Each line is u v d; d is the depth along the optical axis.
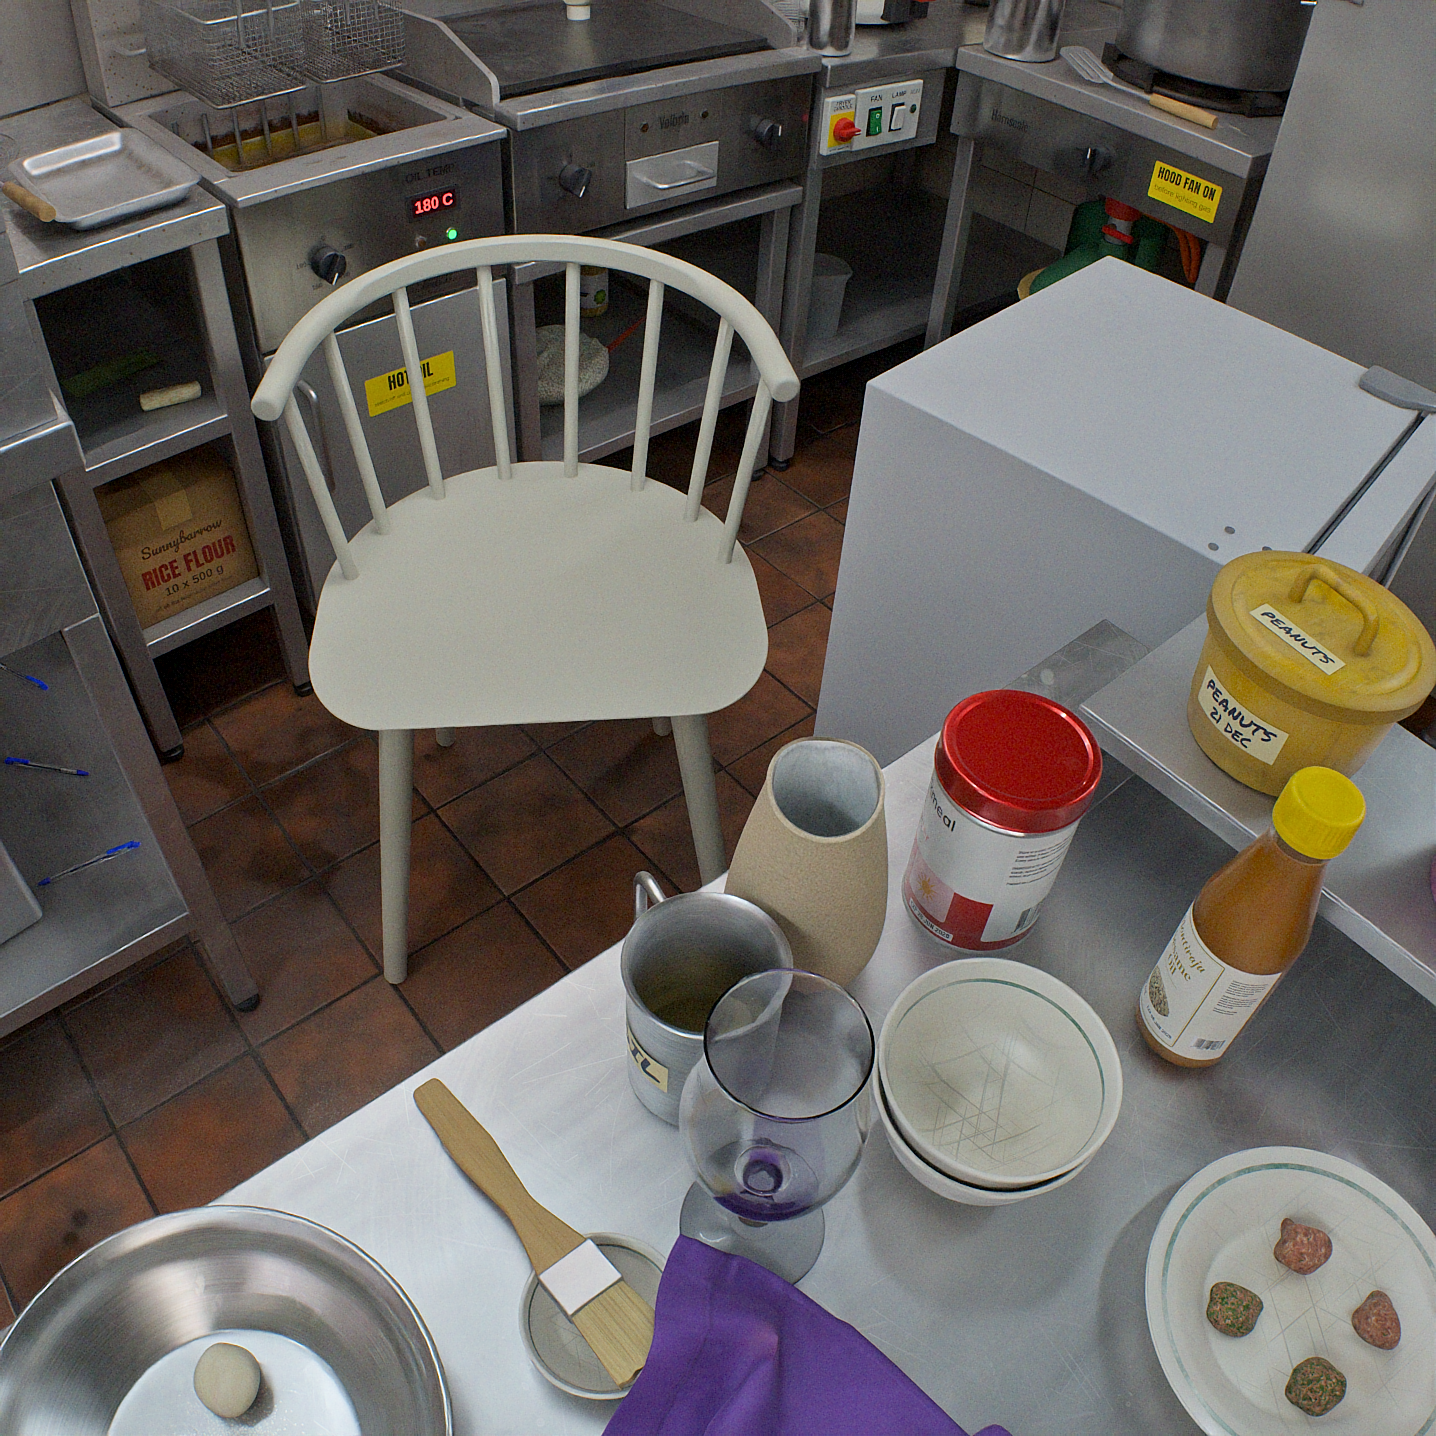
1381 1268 0.519
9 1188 1.319
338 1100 1.443
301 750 1.855
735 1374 0.480
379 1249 0.523
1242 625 0.600
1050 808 0.563
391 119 1.687
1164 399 1.060
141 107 1.620
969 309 2.550
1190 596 0.920
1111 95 1.819
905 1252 0.534
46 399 0.867
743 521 2.329
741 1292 0.507
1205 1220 0.532
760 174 1.897
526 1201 0.521
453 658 1.281
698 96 1.715
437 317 1.660
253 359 1.543
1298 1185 0.544
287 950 1.595
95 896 1.350
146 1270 0.478
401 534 1.434
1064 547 0.986
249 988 1.490
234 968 1.448
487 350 1.422
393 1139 0.563
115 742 1.130
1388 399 1.097
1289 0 1.684
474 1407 0.476
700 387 2.222
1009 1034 0.577
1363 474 0.995
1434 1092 0.596
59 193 1.370
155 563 1.635
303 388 1.562
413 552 1.409
